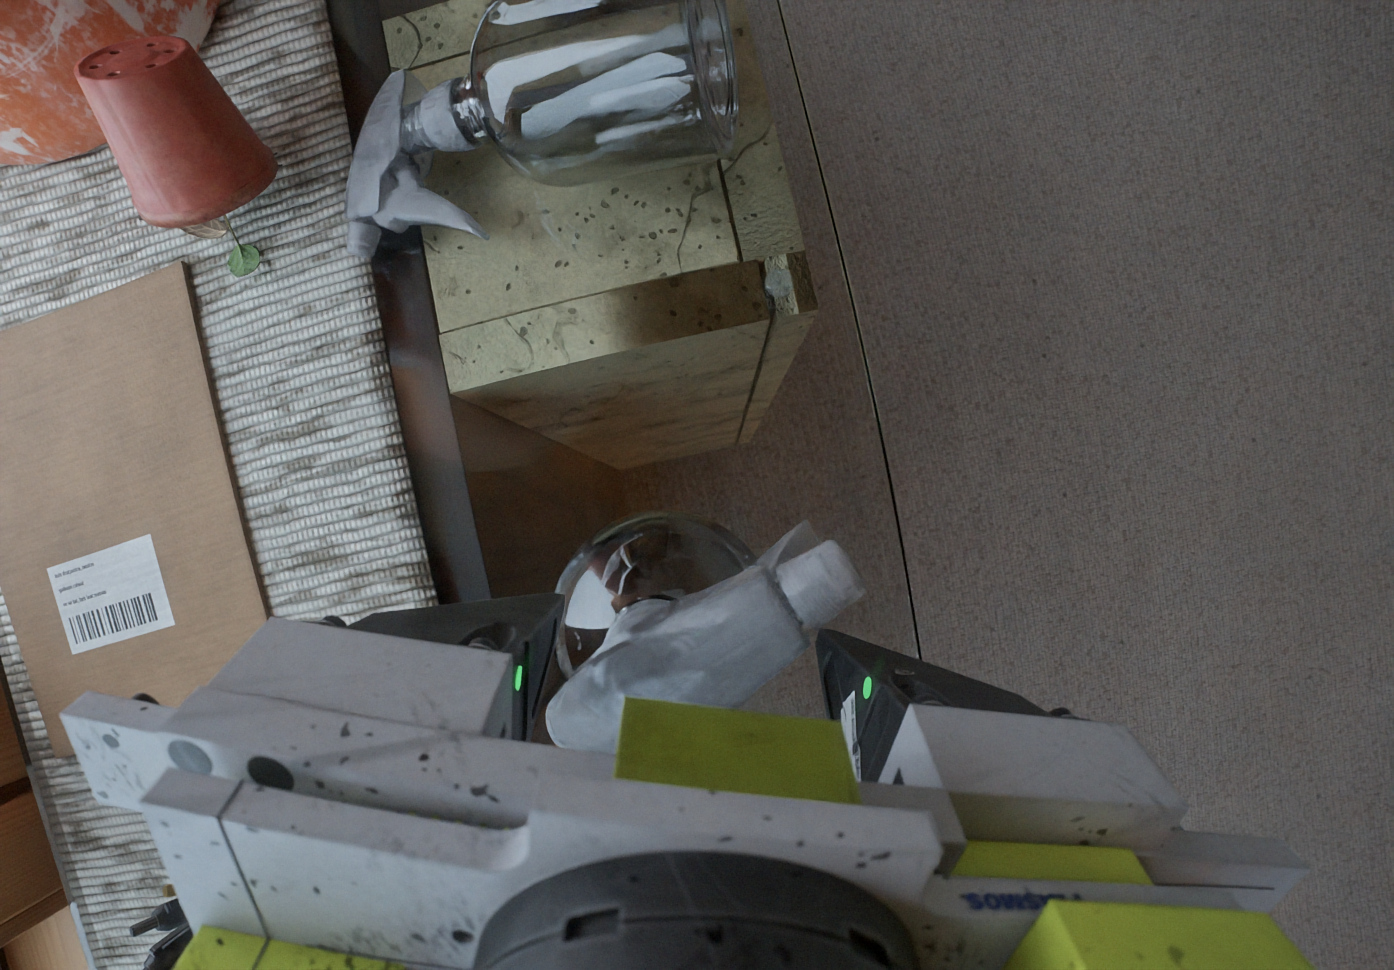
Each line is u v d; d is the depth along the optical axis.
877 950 0.067
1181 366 1.013
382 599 0.332
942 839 0.084
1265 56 0.964
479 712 0.096
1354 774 1.051
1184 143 0.982
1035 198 1.006
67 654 0.343
